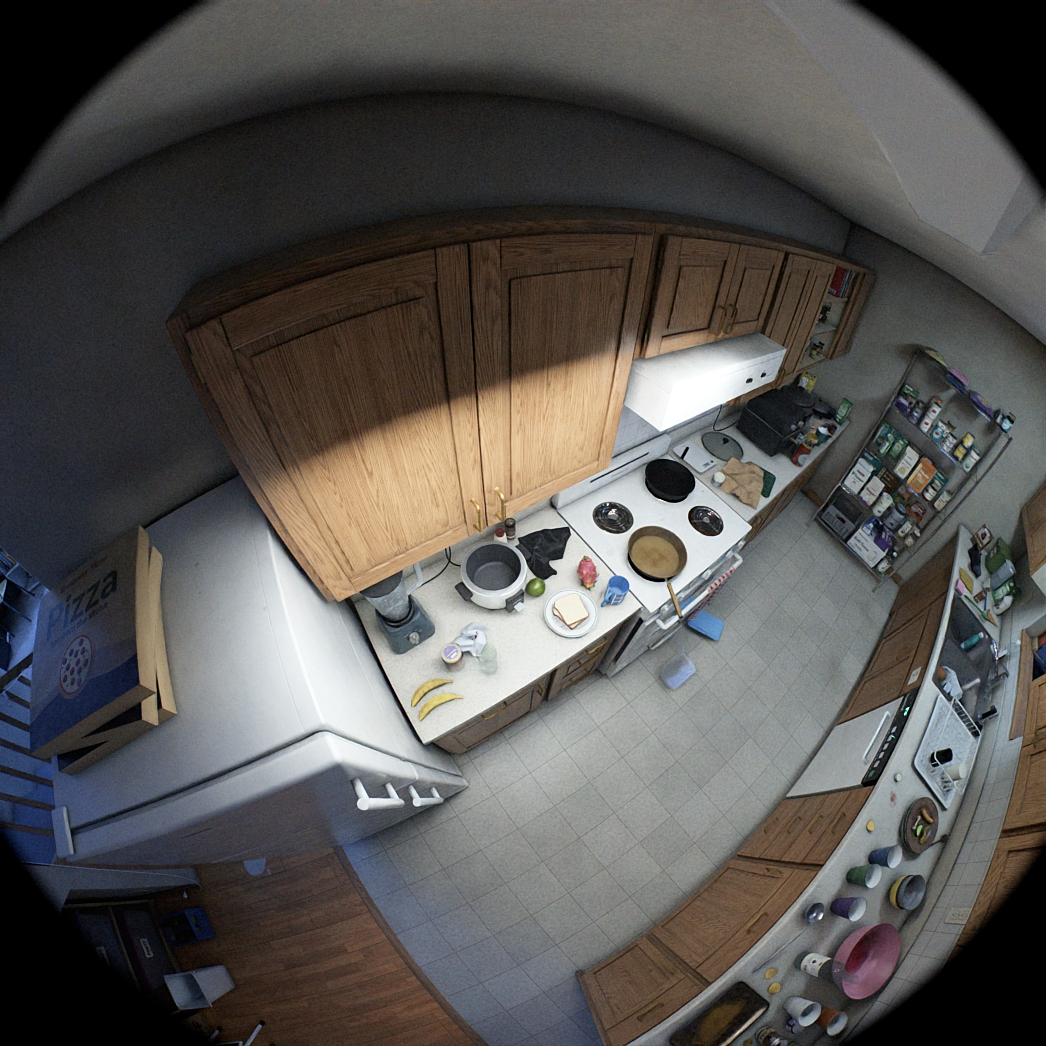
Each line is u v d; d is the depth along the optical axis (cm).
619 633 174.3
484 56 28.8
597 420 103.5
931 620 148.0
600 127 67.8
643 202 92.8
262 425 51.8
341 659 81.1
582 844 152.8
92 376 42.6
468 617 141.6
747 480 190.5
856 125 22.0
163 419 60.7
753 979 49.2
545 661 131.3
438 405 71.4
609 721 197.9
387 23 15.7
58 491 46.8
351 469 68.9
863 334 205.0
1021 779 35.4
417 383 65.3
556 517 173.2
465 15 16.4
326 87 30.6
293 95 29.5
